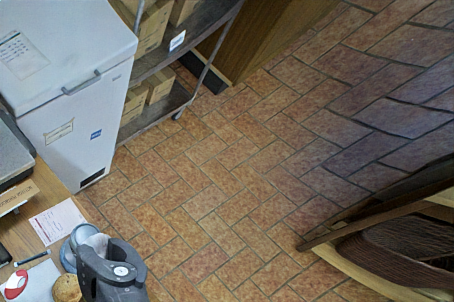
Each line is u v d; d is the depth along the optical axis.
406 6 2.372
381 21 2.361
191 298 1.752
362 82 2.247
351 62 2.297
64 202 0.908
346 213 1.952
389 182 2.014
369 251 1.651
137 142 2.111
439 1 2.356
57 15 1.222
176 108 1.994
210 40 2.129
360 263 1.722
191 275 1.798
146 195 1.972
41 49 1.169
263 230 1.909
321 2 2.072
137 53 1.513
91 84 1.158
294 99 2.240
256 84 2.292
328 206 1.969
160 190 1.987
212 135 2.147
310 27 2.230
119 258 0.450
